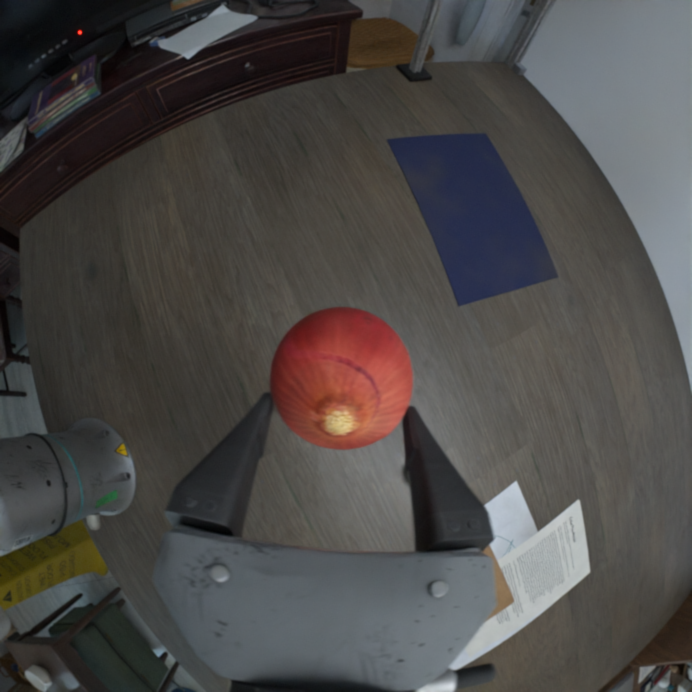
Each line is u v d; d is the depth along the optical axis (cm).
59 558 75.5
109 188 48.9
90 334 44.5
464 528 10.3
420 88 56.2
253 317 46.3
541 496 43.9
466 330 47.7
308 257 48.2
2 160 43.3
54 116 43.5
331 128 52.6
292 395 13.7
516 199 52.1
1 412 111.7
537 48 50.7
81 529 97.9
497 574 40.9
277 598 7.5
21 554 62.0
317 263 48.1
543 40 47.2
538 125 57.2
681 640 30.5
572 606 39.7
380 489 43.3
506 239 50.4
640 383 48.2
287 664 5.7
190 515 10.0
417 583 8.1
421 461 13.6
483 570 8.6
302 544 41.4
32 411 114.1
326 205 49.8
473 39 73.4
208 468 12.0
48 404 42.0
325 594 7.7
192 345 45.2
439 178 51.6
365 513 42.7
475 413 45.7
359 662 5.8
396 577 8.3
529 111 57.9
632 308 50.8
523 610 39.8
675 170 36.2
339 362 13.3
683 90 23.9
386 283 48.1
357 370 13.3
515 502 43.6
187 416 43.6
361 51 84.2
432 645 6.3
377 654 6.1
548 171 54.6
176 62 50.3
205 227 48.2
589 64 41.0
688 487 44.7
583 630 38.2
